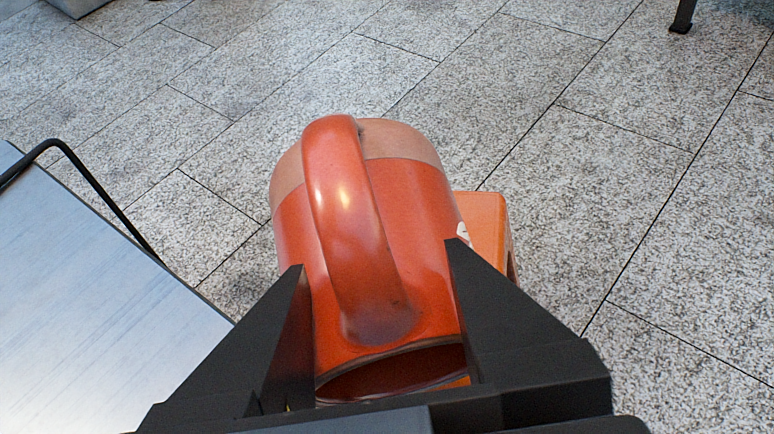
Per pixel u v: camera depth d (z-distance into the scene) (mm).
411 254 195
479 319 138
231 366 140
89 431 292
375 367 251
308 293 193
